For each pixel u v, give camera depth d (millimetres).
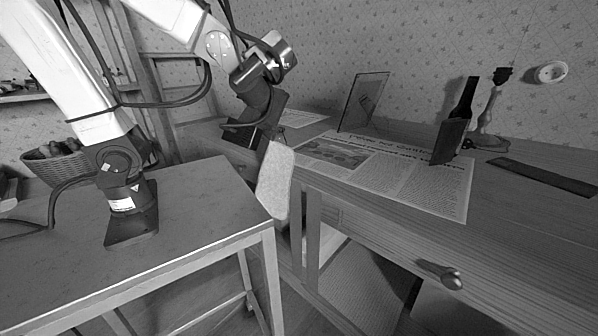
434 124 953
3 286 268
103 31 1095
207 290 1099
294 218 607
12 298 255
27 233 345
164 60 1373
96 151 314
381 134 835
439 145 558
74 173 965
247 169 778
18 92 832
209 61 316
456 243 346
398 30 918
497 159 606
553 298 269
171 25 286
